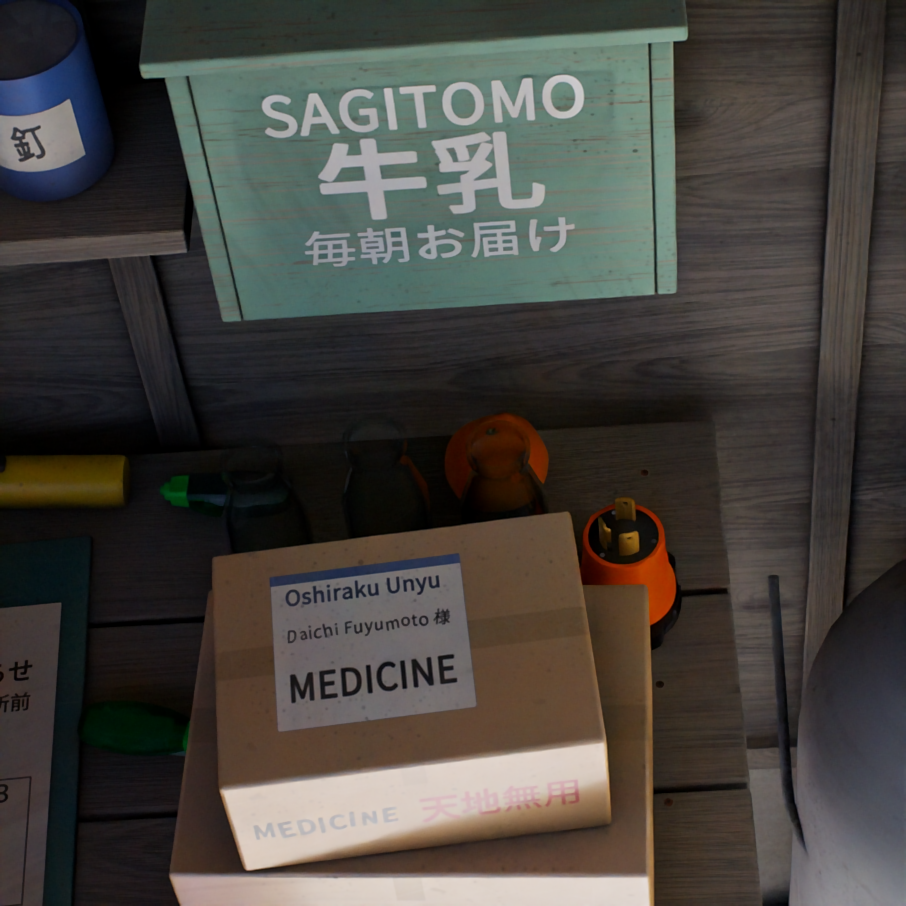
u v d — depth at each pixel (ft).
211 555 5.030
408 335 5.029
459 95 3.902
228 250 4.186
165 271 4.888
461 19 3.754
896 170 4.679
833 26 4.384
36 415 5.252
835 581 5.681
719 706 4.671
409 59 3.749
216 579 4.141
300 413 5.246
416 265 4.215
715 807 4.526
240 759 3.897
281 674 3.999
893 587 5.159
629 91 3.896
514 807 3.991
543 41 3.719
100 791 4.675
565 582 4.068
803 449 5.335
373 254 4.190
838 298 4.907
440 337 5.033
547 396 5.204
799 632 5.881
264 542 5.039
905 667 4.923
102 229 4.191
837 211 4.710
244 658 4.027
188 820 4.155
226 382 5.138
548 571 4.087
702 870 4.441
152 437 5.306
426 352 5.067
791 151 4.612
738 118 4.550
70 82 4.084
